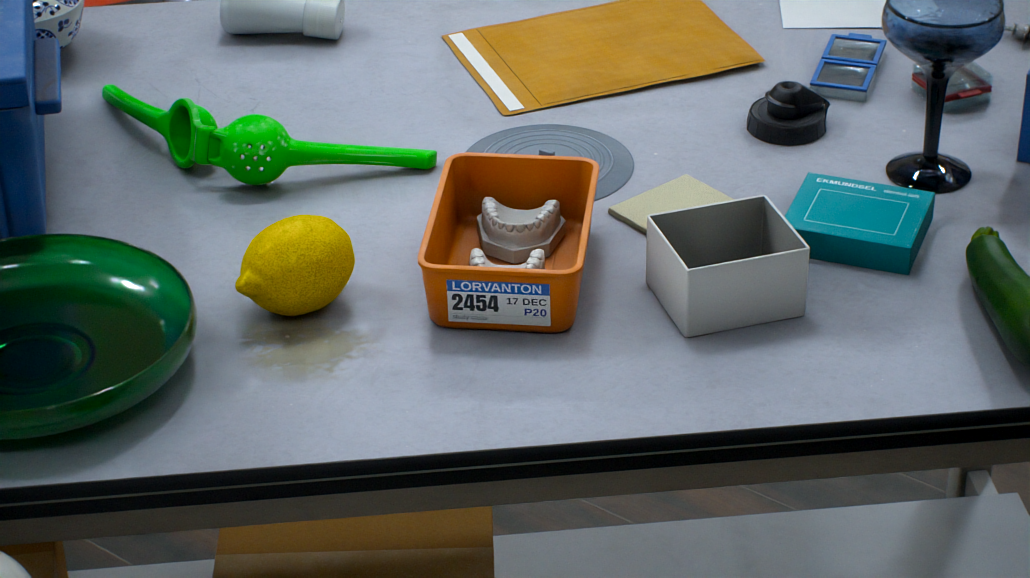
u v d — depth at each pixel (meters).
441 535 2.205
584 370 1.671
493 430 1.608
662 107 2.027
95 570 2.418
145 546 2.855
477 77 2.081
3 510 1.568
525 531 2.869
